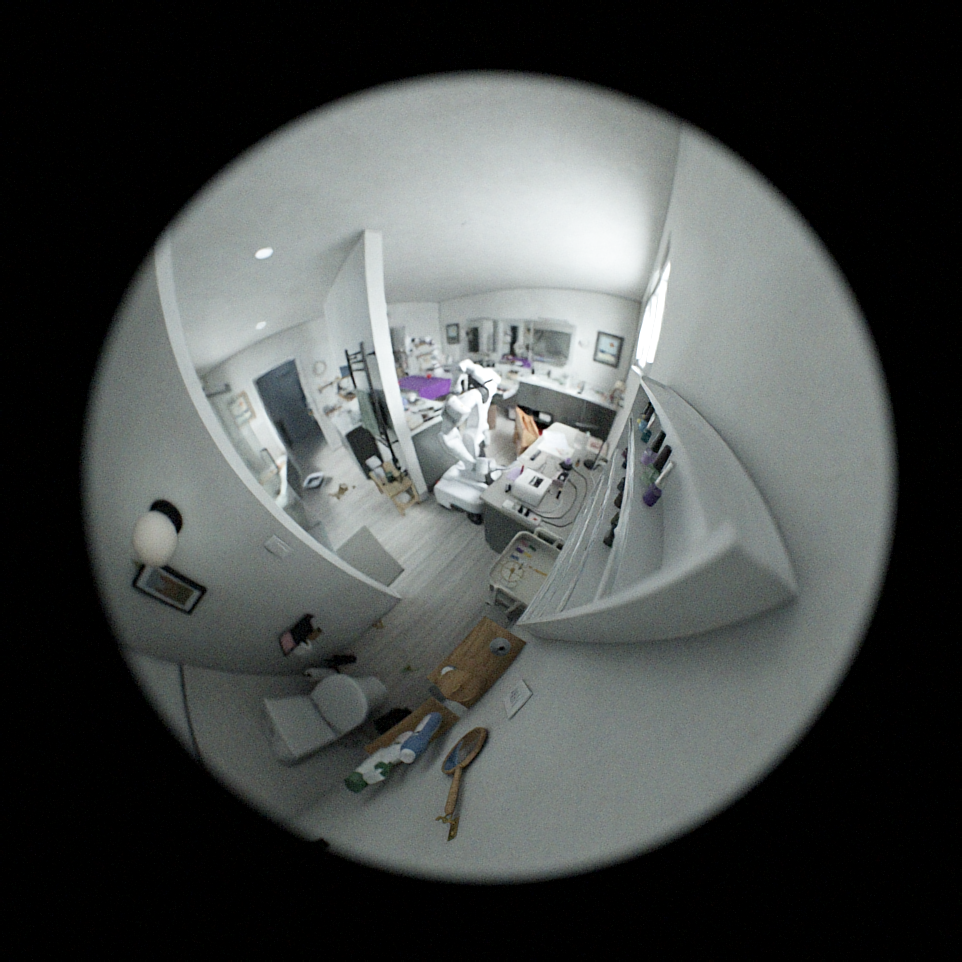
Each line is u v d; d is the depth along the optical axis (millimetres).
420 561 1547
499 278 1643
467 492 1680
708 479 63
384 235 376
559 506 1098
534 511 1082
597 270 868
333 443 2844
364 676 634
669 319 284
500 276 1558
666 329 325
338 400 1857
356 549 1549
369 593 903
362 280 556
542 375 2958
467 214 334
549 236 524
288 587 406
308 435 3594
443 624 1145
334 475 2382
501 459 2625
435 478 2099
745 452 57
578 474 1318
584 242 488
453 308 2956
